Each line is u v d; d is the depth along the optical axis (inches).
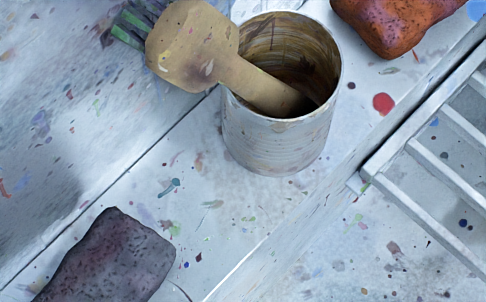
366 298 34.79
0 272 25.32
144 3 19.73
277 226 26.95
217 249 26.70
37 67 18.99
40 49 18.58
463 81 31.34
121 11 20.13
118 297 25.01
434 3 27.72
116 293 25.05
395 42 27.37
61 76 20.08
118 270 25.31
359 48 28.81
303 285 34.93
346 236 35.56
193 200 27.17
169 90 25.60
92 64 20.83
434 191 36.18
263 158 26.07
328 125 25.80
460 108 37.33
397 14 27.58
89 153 24.32
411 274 35.11
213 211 27.06
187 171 27.46
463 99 37.46
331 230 35.64
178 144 27.73
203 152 27.65
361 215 35.84
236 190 27.28
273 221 26.98
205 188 27.29
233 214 27.04
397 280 35.03
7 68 18.10
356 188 30.88
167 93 25.64
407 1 27.71
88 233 25.78
